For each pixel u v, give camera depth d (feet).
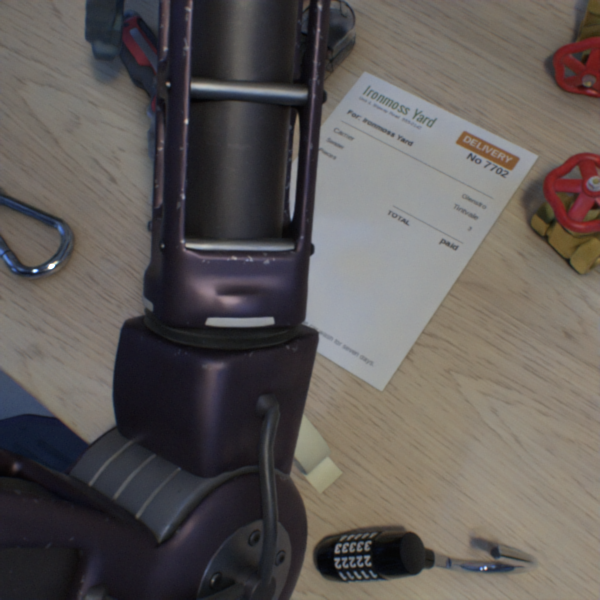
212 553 1.058
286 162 1.115
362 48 2.112
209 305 1.052
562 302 1.783
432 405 1.708
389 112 2.018
